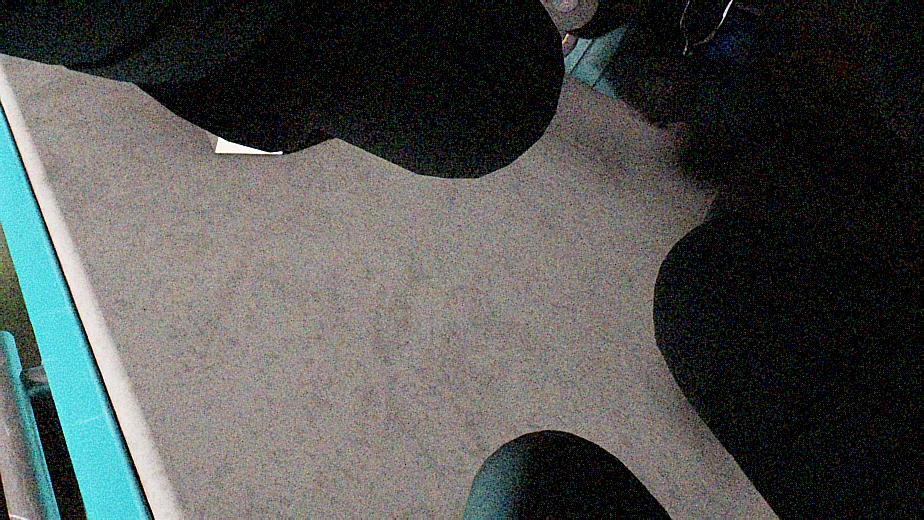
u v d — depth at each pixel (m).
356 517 0.127
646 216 0.271
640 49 0.297
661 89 0.293
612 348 0.191
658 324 0.078
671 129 0.373
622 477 0.079
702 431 0.171
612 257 0.236
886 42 0.073
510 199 0.255
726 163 0.347
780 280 0.068
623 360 0.188
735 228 0.076
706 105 0.288
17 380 0.220
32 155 0.206
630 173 0.305
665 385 0.183
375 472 0.137
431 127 0.078
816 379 0.060
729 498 0.154
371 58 0.071
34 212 0.187
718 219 0.081
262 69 0.065
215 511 0.122
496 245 0.224
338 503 0.129
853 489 0.054
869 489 0.054
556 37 0.089
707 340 0.070
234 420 0.139
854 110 0.442
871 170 0.361
